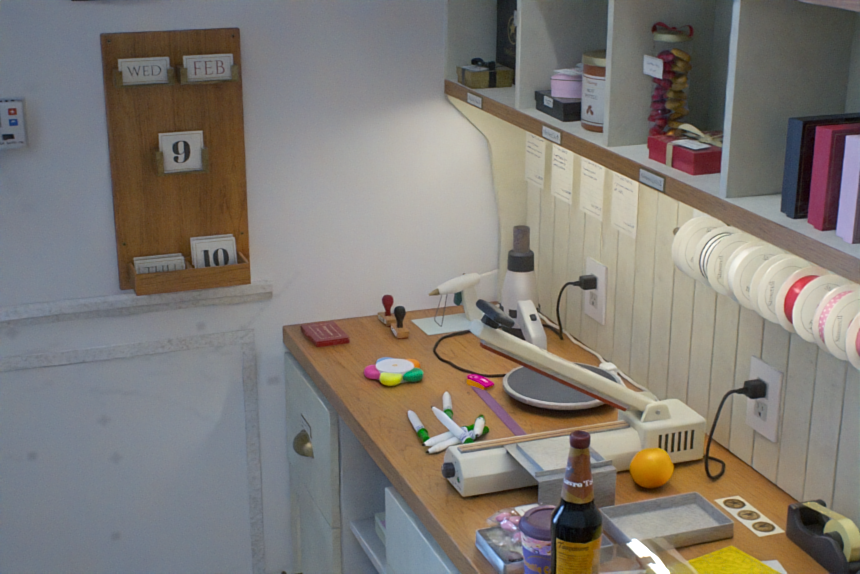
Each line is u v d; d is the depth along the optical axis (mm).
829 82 1917
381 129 2890
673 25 2209
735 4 1840
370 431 2420
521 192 3023
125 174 2720
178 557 3041
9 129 2604
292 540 3096
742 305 2051
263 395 2989
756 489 2206
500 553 1998
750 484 2223
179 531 3022
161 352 2871
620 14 2171
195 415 2948
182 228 2795
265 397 2992
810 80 1905
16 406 2806
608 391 2225
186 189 2772
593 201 2684
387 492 2339
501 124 2955
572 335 2891
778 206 1878
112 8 2626
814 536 1983
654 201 2490
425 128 2924
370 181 2918
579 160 2761
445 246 3027
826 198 1743
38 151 2662
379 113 2877
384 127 2891
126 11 2636
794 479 2167
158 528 3002
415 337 2878
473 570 1972
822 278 1893
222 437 2986
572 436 1737
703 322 2376
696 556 1999
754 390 2188
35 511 2892
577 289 2838
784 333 2147
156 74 2643
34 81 2619
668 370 2518
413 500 2205
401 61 2858
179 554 3039
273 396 2998
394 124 2897
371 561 2781
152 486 2966
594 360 2752
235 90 2743
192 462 2981
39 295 2751
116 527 2967
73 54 2628
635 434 2259
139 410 2901
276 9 2735
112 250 2773
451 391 2596
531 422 2459
